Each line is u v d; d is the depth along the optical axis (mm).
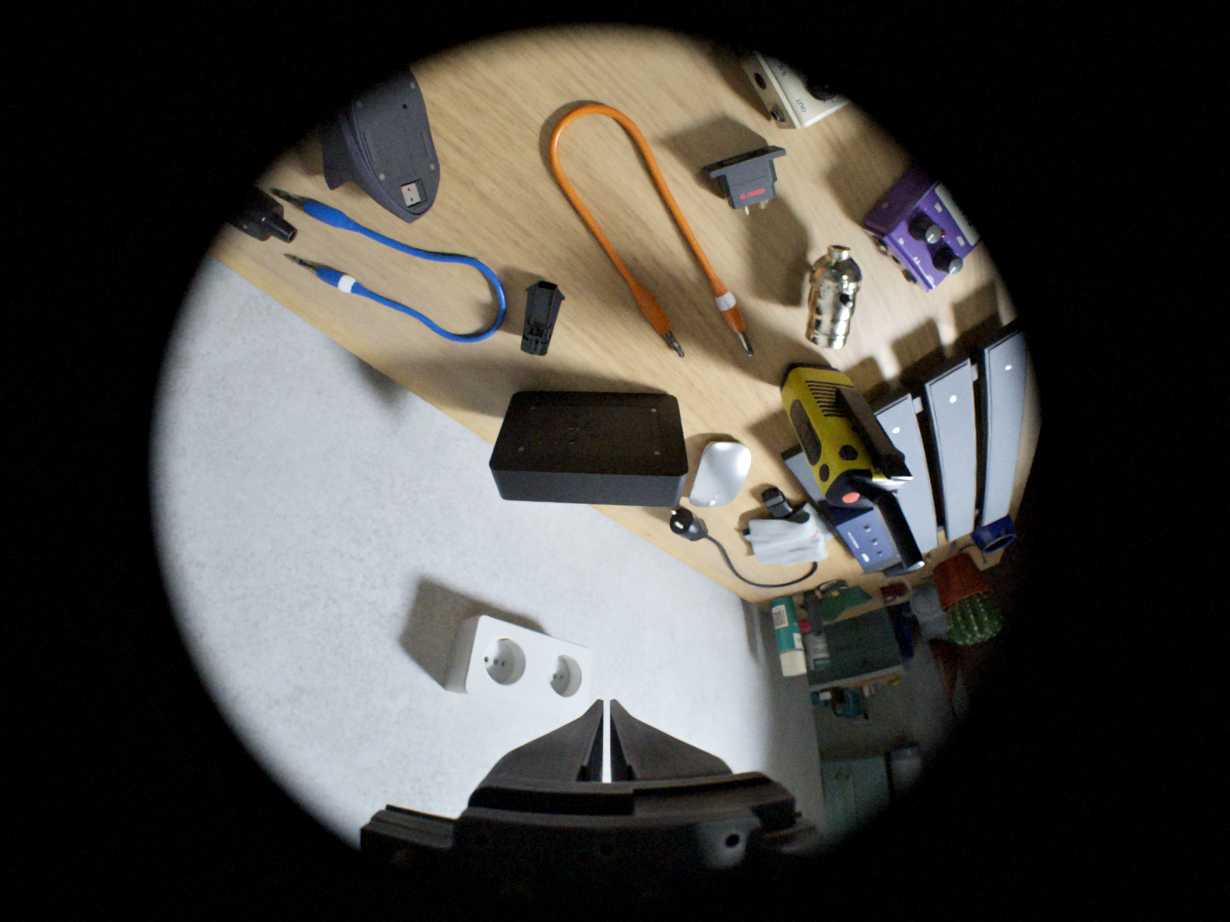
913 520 404
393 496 298
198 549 164
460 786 219
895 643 1741
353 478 276
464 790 219
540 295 241
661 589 537
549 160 185
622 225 217
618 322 276
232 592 172
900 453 203
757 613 778
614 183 196
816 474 235
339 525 251
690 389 321
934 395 252
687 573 616
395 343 296
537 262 241
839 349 271
